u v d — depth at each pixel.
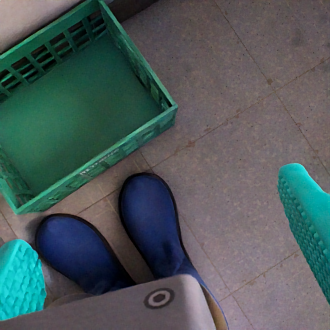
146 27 1.038
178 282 0.051
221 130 1.026
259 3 1.048
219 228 1.010
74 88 1.019
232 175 1.019
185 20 1.042
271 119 1.030
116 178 1.013
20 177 0.985
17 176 0.967
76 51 1.010
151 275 1.000
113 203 1.009
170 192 0.994
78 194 1.009
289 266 1.008
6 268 0.136
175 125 1.024
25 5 0.766
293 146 1.027
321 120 1.032
